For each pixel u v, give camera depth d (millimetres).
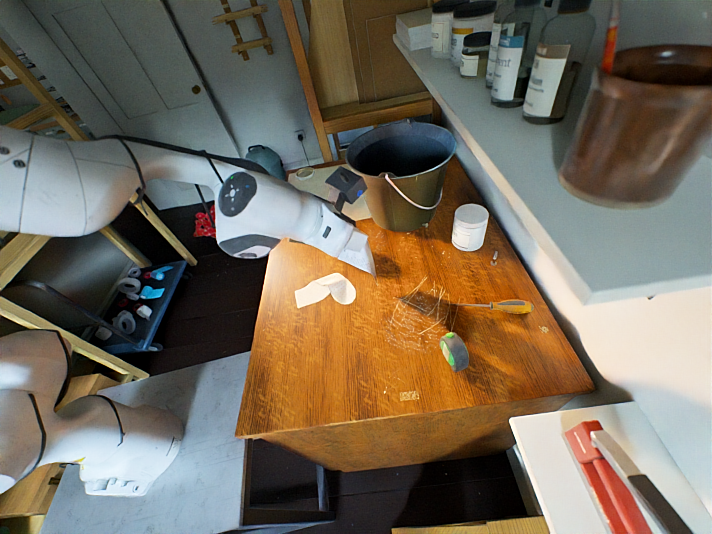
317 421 605
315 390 649
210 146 2604
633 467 353
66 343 514
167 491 614
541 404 659
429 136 916
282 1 974
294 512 808
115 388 802
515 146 413
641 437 466
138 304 1953
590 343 598
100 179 326
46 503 1169
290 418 618
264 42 2096
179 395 756
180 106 2342
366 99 1331
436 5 677
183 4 1997
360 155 934
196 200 2995
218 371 784
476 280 771
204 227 2720
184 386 771
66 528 597
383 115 1282
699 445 399
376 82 1284
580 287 257
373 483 1221
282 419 619
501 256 810
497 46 495
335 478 1255
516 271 769
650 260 256
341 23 1164
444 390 603
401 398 607
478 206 805
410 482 1203
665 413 446
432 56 767
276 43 2204
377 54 1214
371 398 617
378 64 1238
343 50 1233
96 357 1466
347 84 1331
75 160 311
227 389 746
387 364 661
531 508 1029
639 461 447
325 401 629
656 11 360
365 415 597
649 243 268
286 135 2730
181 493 607
